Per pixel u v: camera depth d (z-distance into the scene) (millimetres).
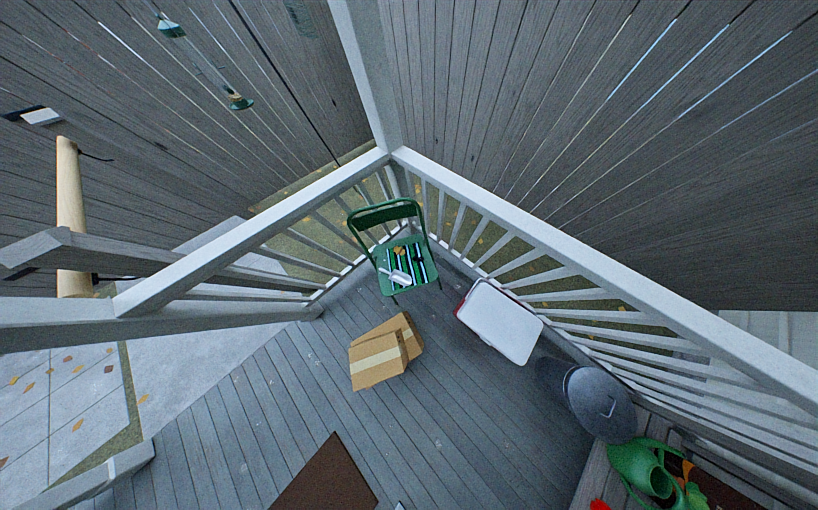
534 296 875
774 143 566
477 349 1110
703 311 398
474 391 1010
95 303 430
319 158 1914
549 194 1250
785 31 451
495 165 1366
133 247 541
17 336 339
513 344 822
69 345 401
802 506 529
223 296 636
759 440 524
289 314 975
